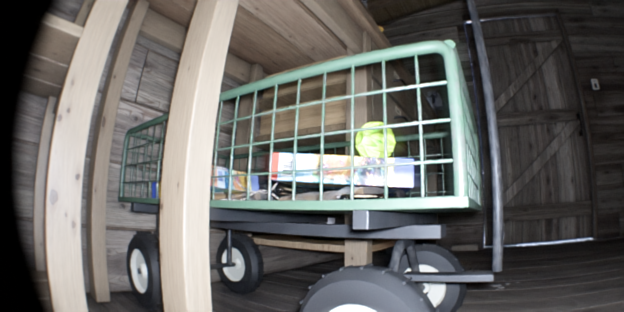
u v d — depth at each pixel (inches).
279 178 21.28
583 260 44.78
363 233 21.20
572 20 78.86
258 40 39.44
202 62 14.97
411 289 13.24
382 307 13.09
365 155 22.39
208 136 15.40
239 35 37.67
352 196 14.23
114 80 23.96
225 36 16.49
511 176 86.89
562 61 83.17
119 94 24.70
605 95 72.09
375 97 39.11
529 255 62.16
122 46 24.41
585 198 75.02
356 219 13.68
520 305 27.53
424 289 25.14
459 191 12.00
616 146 69.01
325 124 40.81
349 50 38.70
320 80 42.39
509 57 91.78
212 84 15.69
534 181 83.43
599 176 70.77
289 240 39.71
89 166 23.06
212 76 15.68
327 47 42.37
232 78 43.73
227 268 36.03
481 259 64.52
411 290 13.20
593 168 73.17
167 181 14.61
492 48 94.76
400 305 12.77
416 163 13.19
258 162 50.81
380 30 40.11
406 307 12.64
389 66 45.90
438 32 100.07
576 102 79.88
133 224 28.67
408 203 12.81
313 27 37.16
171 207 14.11
